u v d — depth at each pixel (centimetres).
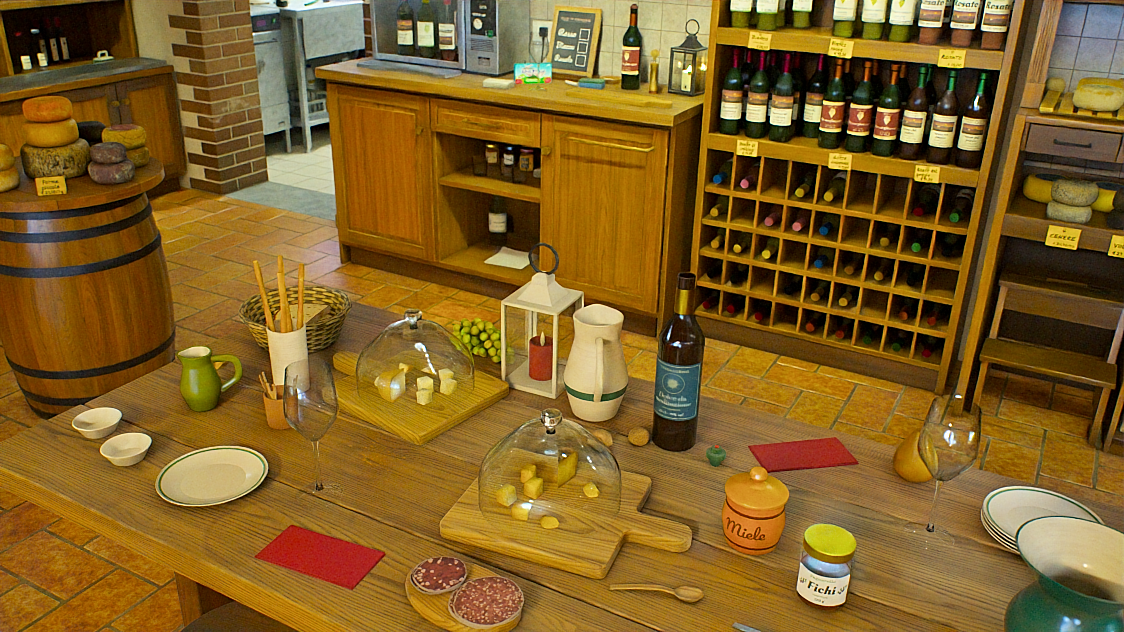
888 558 133.0
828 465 154.1
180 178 546.7
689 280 146.9
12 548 249.8
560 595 124.8
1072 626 106.8
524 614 121.4
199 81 510.9
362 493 144.8
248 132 540.5
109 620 226.2
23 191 277.4
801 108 344.2
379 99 394.6
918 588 127.4
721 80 343.9
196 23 497.0
